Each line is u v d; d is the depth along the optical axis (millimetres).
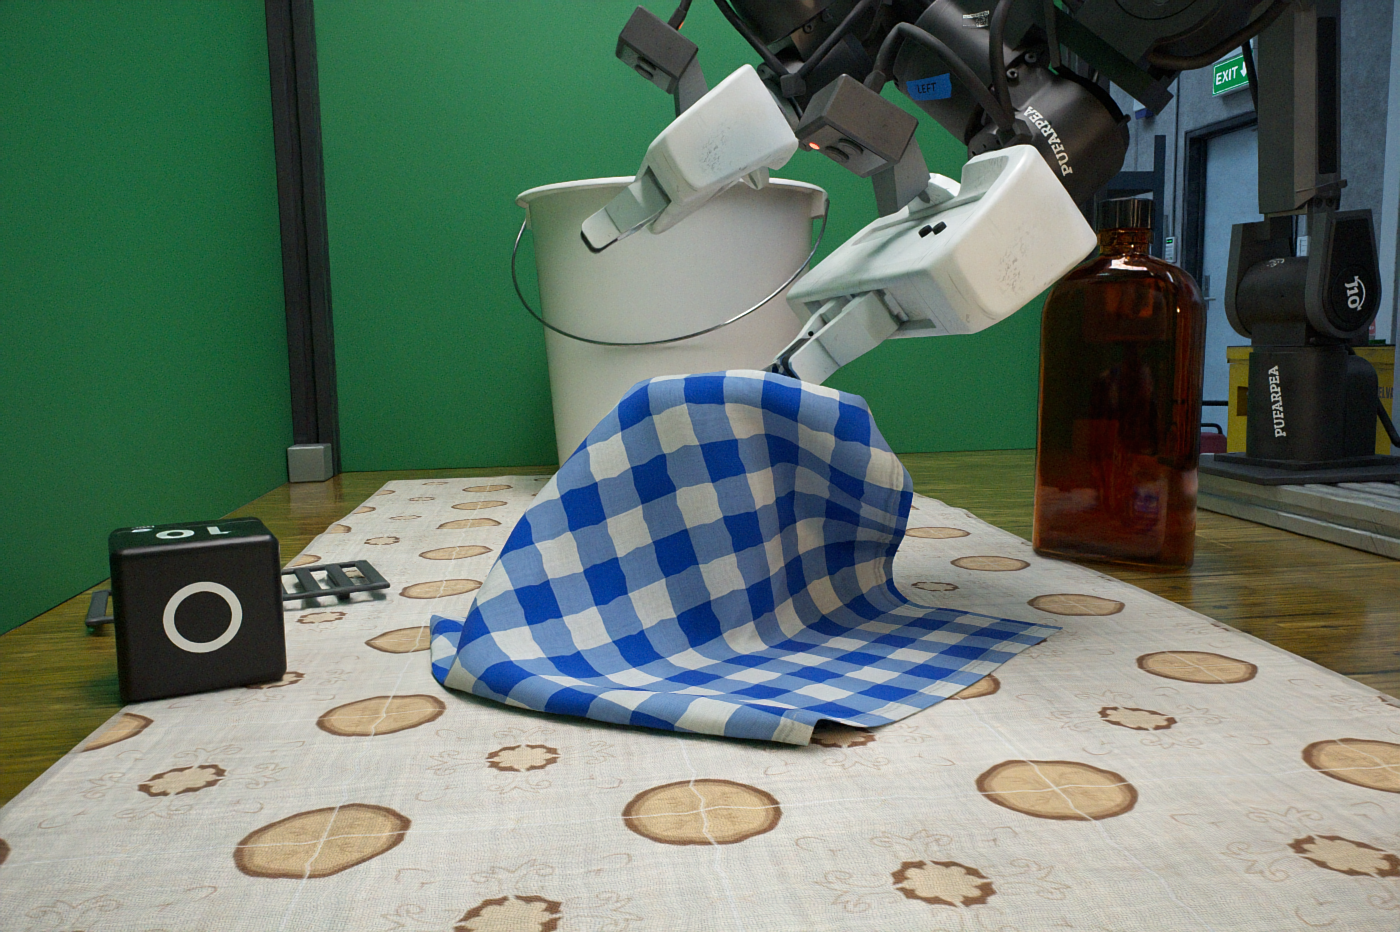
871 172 537
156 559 446
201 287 899
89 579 669
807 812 333
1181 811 330
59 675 495
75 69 678
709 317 919
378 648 521
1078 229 455
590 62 1221
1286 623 539
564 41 1215
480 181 1220
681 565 494
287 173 1157
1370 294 808
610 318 926
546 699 417
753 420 494
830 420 484
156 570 446
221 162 967
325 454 1160
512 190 1225
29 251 609
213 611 457
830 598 552
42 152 629
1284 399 826
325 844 319
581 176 1233
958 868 296
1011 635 516
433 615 535
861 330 509
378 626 560
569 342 957
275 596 468
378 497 1024
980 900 279
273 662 469
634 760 377
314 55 1172
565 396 977
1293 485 779
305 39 1145
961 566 675
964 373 1311
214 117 952
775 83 671
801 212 963
